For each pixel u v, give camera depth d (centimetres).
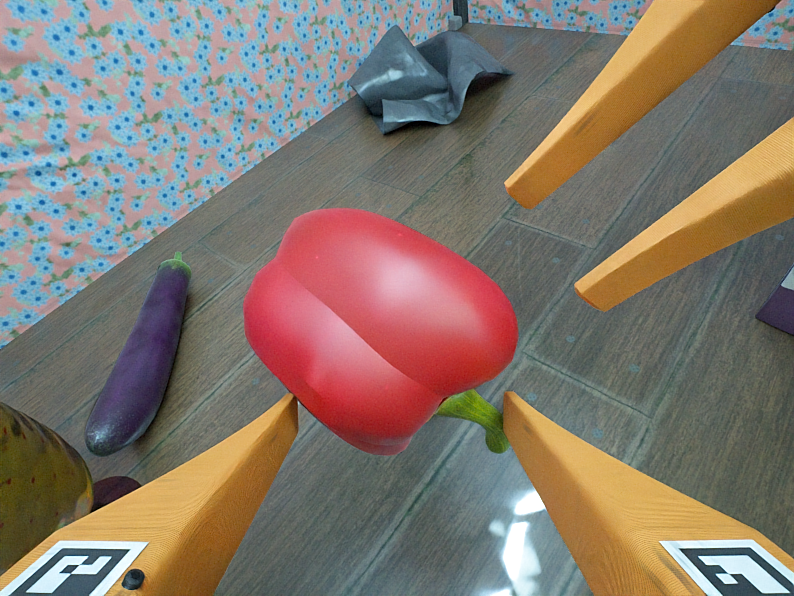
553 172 13.9
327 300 12.7
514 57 69.3
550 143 13.3
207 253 51.4
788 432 27.8
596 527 8.0
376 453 14.9
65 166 45.5
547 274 39.9
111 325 46.5
